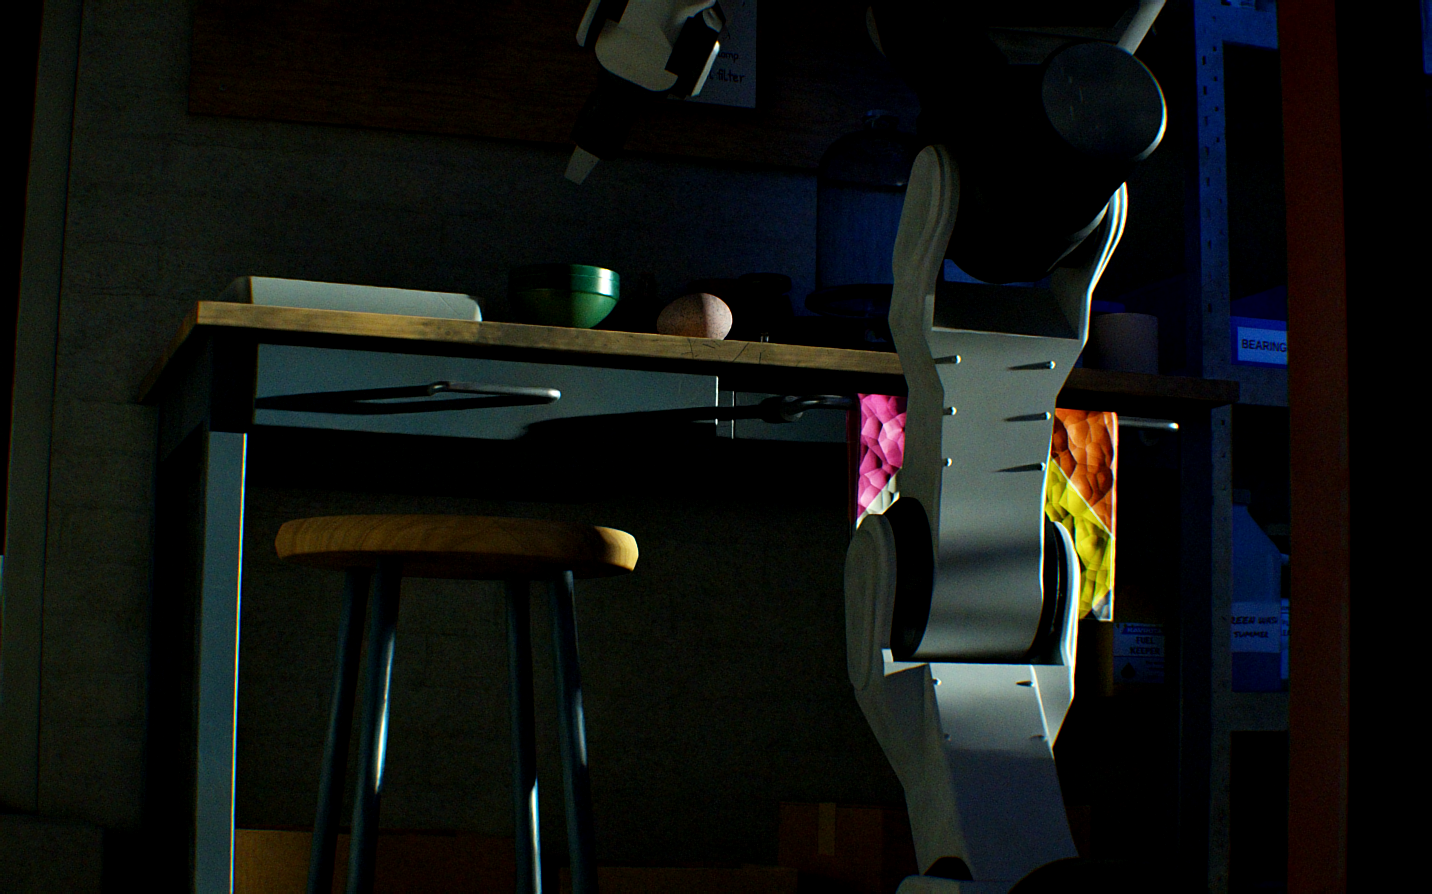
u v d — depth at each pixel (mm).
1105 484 2615
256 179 3022
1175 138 3436
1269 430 3383
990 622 2186
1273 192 3477
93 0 2983
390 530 1975
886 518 2212
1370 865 795
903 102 3288
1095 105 1955
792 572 3176
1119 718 3023
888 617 2180
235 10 3019
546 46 3141
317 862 2134
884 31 2215
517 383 2489
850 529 2544
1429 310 829
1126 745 3294
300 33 3042
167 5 3012
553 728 3052
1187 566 2714
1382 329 822
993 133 2026
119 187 2966
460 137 3105
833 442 2605
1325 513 821
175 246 2980
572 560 2030
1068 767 3263
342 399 2431
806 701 3160
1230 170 3458
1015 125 1991
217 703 2366
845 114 3259
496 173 3119
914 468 2237
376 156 3073
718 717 3121
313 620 2976
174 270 2976
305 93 3035
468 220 3100
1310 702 821
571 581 2070
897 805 2696
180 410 2686
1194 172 2922
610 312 2578
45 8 2983
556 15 3151
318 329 2414
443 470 2717
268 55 3026
